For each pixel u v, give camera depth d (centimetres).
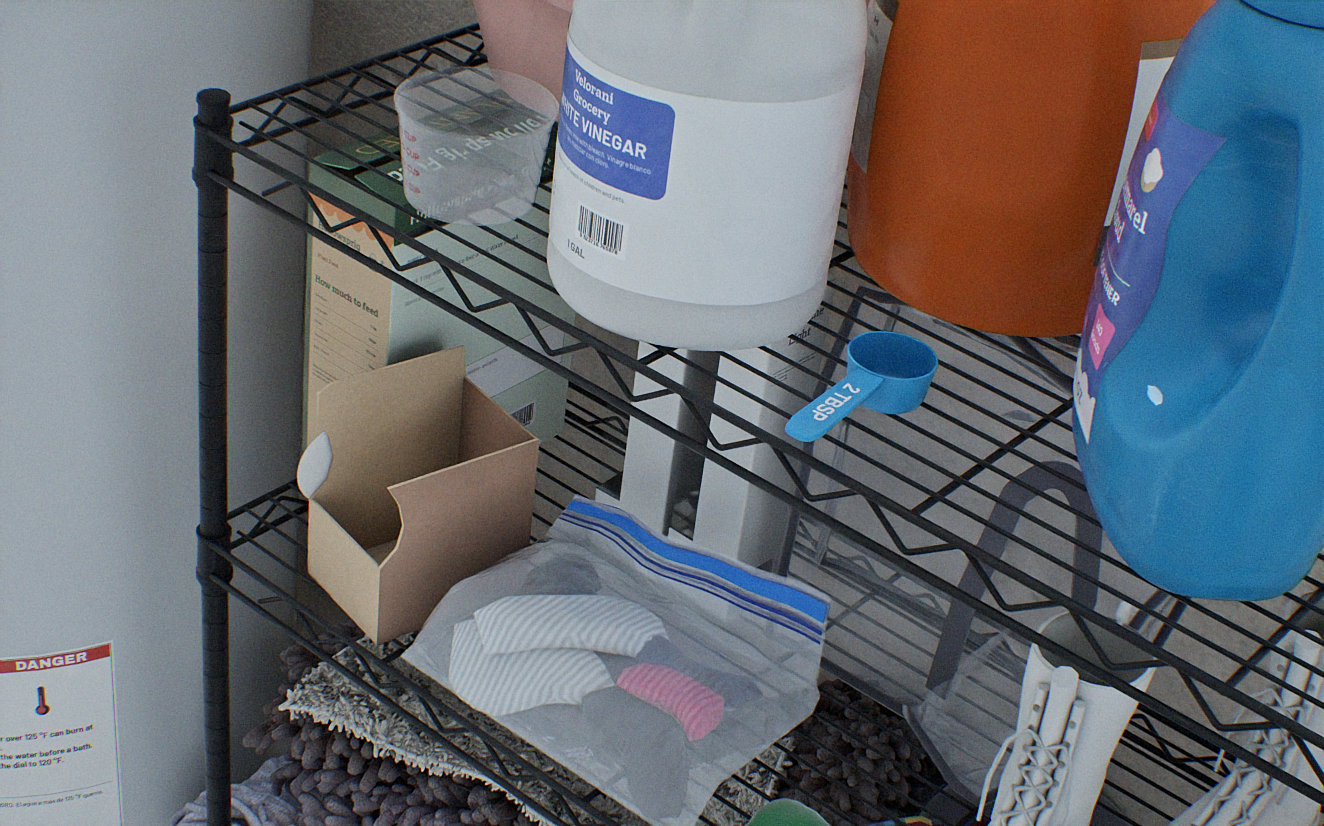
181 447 157.3
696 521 142.5
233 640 173.1
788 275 110.3
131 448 153.8
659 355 112.7
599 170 107.6
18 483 150.5
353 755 159.4
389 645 171.4
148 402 152.8
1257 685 144.1
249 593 172.9
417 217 121.8
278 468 171.8
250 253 155.3
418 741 157.3
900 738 136.6
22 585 155.6
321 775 163.2
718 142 104.6
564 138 109.9
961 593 102.0
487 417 142.5
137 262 145.9
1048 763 117.8
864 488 103.7
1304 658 119.8
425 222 121.5
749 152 105.0
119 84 137.7
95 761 167.7
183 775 175.0
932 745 134.3
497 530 140.2
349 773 162.5
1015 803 120.8
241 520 167.6
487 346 149.2
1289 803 125.9
